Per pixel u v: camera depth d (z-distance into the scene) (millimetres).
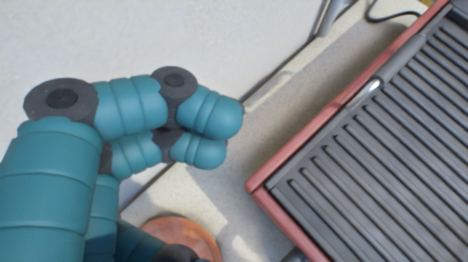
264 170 209
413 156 216
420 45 197
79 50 114
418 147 218
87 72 127
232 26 200
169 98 63
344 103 229
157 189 300
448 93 231
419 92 237
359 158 213
